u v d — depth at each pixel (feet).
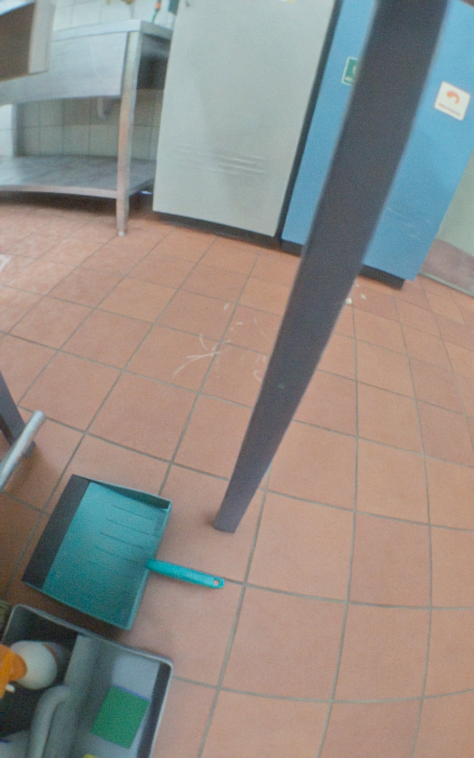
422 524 2.218
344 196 0.607
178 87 3.153
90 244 4.067
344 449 2.583
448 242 4.757
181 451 2.336
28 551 1.633
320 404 2.859
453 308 4.748
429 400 3.154
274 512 2.144
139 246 4.181
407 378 3.316
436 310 4.534
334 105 3.021
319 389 2.977
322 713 1.266
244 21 2.420
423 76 0.390
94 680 1.222
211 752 1.046
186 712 1.206
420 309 4.422
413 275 4.303
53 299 3.195
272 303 3.749
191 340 3.112
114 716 1.038
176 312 3.353
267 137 3.483
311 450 2.529
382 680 1.415
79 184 3.966
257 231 4.423
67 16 3.092
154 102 4.436
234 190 4.067
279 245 4.862
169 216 4.728
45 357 2.664
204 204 4.283
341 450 2.572
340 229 0.659
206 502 2.115
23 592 1.457
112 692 1.133
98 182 4.074
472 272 4.973
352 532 2.121
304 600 1.764
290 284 4.111
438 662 1.480
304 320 0.841
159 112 4.562
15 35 0.500
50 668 0.949
